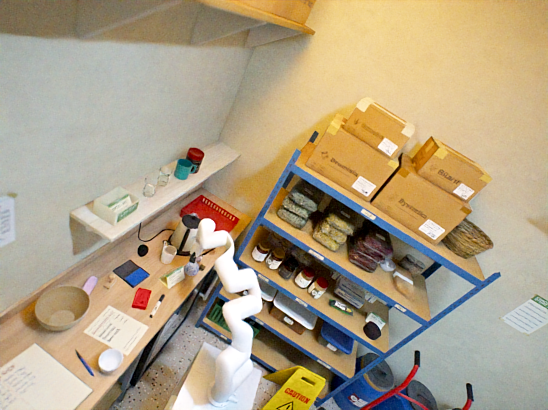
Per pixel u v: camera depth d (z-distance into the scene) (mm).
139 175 1460
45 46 721
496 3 1387
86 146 1032
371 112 1438
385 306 2301
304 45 1713
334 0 1576
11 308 1152
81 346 1213
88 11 727
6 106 721
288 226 1817
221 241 1409
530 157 1606
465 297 1585
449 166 1441
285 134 1978
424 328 1754
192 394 1400
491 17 1413
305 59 1743
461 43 1489
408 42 1554
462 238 1565
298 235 1794
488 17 1416
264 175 2161
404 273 1957
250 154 2123
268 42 1621
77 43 789
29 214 980
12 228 949
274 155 2068
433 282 2108
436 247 1578
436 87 1601
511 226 1786
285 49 1753
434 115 1661
